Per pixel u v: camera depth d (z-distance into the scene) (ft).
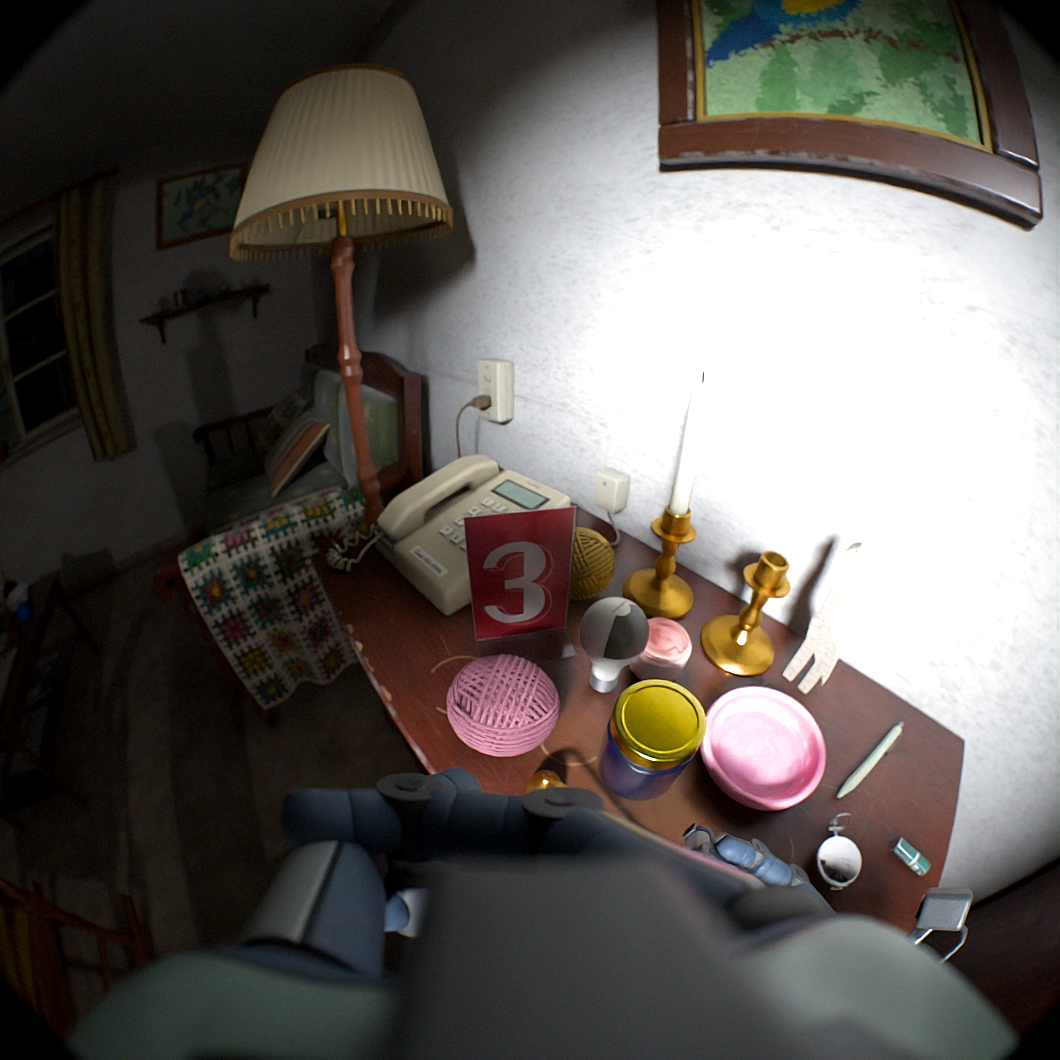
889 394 0.885
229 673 2.672
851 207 0.702
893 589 1.049
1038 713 0.535
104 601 4.158
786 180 0.810
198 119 2.108
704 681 1.209
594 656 1.013
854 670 1.181
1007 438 0.588
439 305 2.651
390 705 1.108
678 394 1.529
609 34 0.817
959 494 0.777
